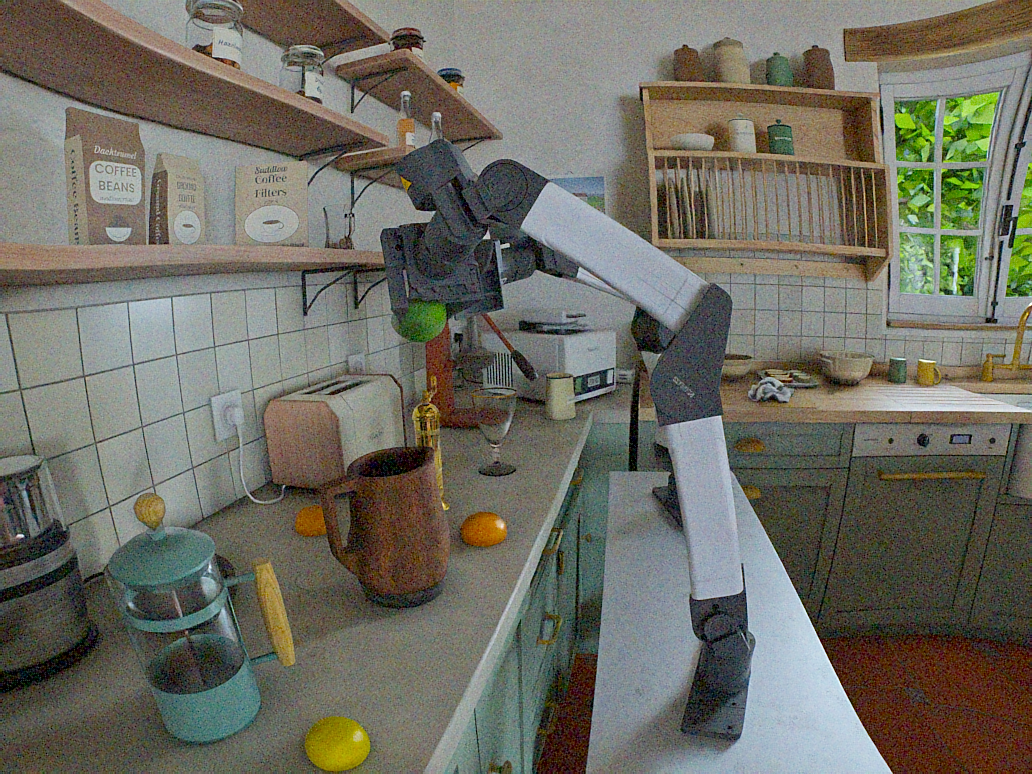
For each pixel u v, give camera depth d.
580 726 1.419
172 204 0.663
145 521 0.368
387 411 1.154
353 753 0.370
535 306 2.262
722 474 0.497
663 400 0.483
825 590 1.556
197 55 0.552
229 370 0.947
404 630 0.583
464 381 2.152
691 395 0.473
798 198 1.852
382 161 1.273
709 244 1.821
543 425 1.462
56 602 0.440
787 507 1.548
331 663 0.515
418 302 0.699
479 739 0.588
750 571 0.808
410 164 0.536
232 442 0.956
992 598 1.398
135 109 0.640
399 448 0.692
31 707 0.405
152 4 0.680
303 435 0.977
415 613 0.619
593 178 2.094
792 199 1.909
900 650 1.487
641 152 2.029
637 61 1.946
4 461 0.446
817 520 1.529
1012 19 1.555
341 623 0.592
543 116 2.093
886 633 1.576
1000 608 1.405
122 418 0.693
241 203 0.858
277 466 1.009
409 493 0.608
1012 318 1.806
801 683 0.525
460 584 0.687
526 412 1.613
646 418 1.579
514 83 2.090
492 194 0.503
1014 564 1.369
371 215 1.522
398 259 0.639
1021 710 1.245
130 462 0.706
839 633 1.625
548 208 0.496
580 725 1.423
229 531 0.828
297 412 0.971
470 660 0.529
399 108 1.595
